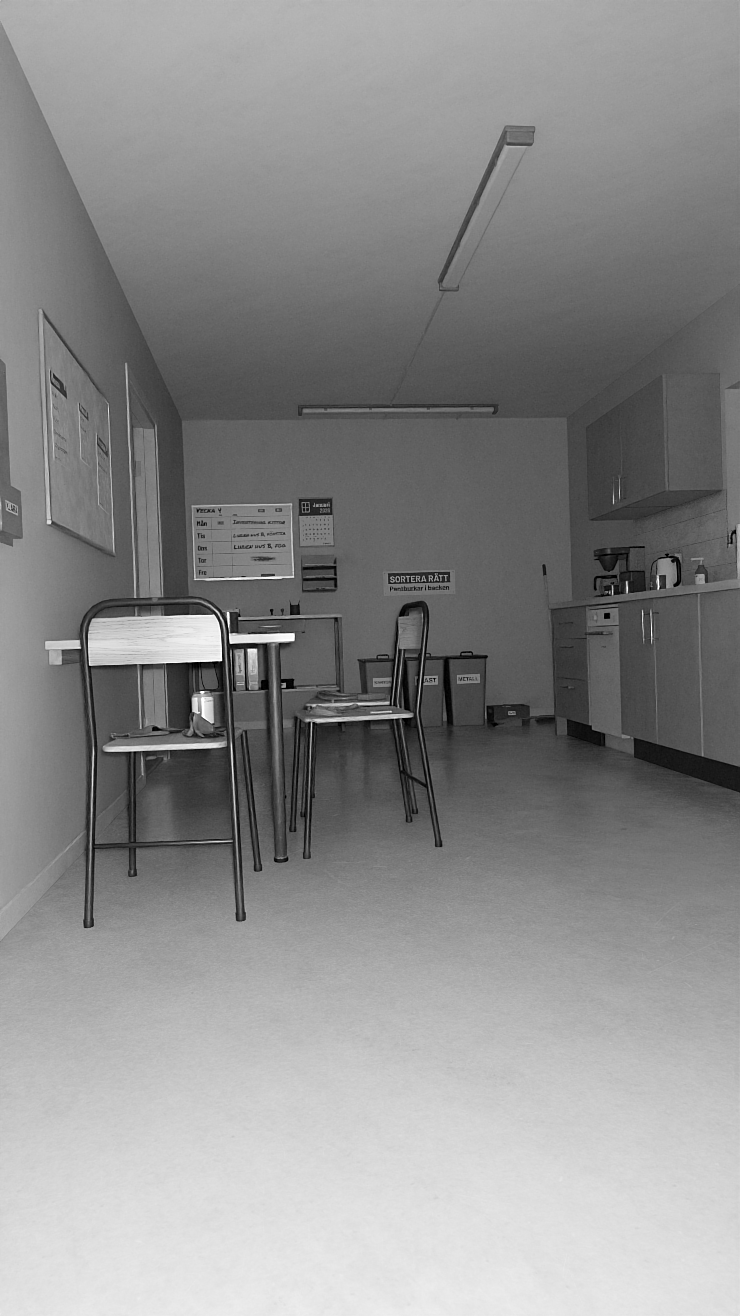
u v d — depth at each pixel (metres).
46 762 2.511
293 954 1.874
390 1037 1.470
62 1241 0.989
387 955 1.849
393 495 6.757
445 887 2.332
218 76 2.575
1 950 1.958
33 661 2.417
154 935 2.026
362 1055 1.410
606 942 1.880
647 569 5.469
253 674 6.268
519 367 5.538
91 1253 0.968
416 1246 0.963
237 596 6.647
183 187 3.201
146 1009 1.616
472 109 2.782
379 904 2.204
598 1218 0.998
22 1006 1.647
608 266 4.032
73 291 3.073
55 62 2.485
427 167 3.122
